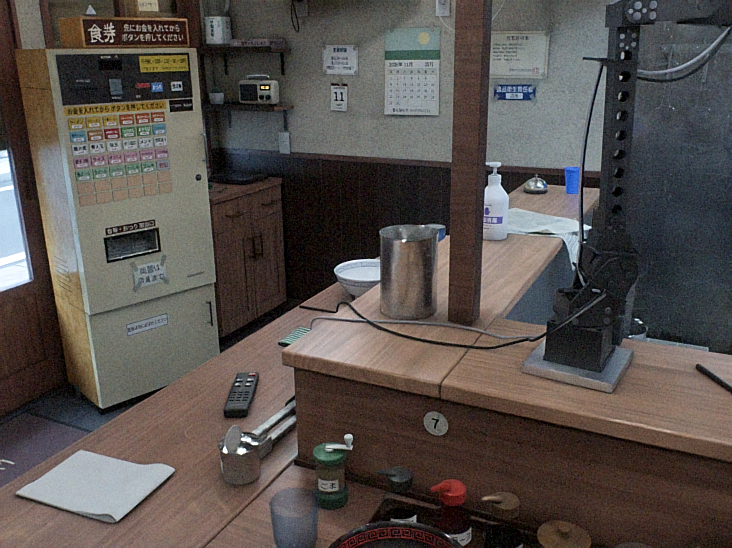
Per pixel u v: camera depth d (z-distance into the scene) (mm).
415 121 3545
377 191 3756
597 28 3046
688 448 916
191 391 1530
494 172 1807
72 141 2651
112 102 2727
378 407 1142
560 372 1053
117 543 1061
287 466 1256
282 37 3747
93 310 2861
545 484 1044
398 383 1092
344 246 3950
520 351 1164
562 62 3150
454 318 1282
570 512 1038
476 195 1196
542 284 1832
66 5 3298
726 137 2944
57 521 1112
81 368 3087
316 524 1098
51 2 3221
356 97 3653
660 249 3192
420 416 1110
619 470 984
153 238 3016
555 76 3181
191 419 1414
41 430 2934
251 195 3755
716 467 922
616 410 973
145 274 2982
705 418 950
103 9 3498
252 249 3832
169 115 2908
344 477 1210
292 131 3887
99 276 2847
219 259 3575
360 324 1286
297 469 1242
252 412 1438
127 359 3039
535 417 1003
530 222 2005
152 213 2950
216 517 1117
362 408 1157
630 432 945
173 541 1064
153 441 1336
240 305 3807
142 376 3109
